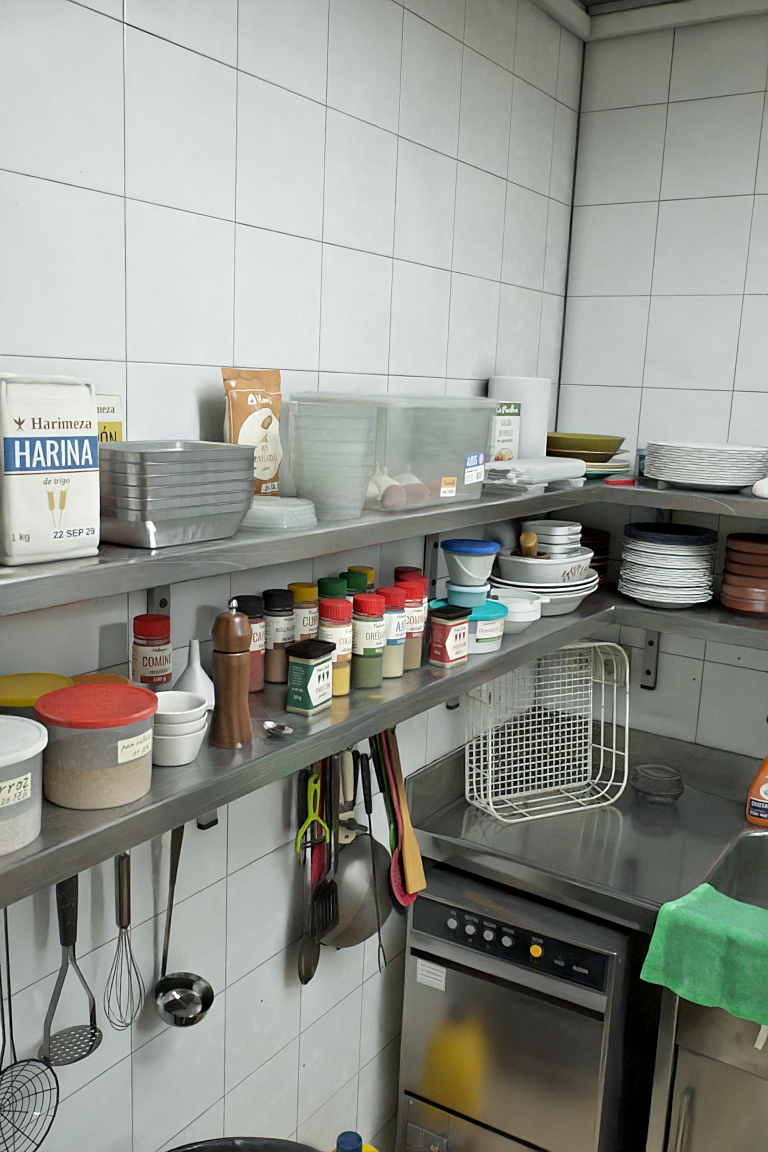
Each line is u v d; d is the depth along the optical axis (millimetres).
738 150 2102
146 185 1285
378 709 1403
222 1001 1659
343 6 1554
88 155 1206
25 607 923
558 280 2320
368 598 1467
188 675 1364
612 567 2387
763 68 2054
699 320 2195
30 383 947
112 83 1220
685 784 2343
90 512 1012
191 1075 1619
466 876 2035
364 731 1380
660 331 2246
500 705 2222
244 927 1680
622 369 2307
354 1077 2061
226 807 1596
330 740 1315
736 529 2212
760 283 2114
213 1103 1679
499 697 2221
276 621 1469
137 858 1446
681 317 2216
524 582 1983
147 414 1342
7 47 1099
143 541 1078
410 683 1519
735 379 2169
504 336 2141
